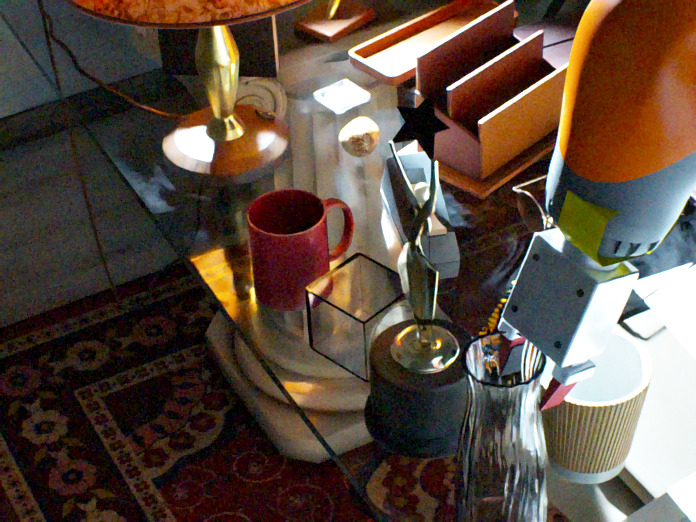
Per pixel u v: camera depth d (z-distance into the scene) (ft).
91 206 10.036
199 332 8.941
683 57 3.346
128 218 9.908
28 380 8.678
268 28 6.235
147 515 7.810
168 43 6.341
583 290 3.767
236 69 5.700
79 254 9.630
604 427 4.281
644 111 3.412
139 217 9.911
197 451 8.164
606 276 3.770
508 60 5.754
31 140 10.685
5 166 10.469
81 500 7.914
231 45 5.639
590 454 4.363
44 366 8.768
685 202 3.684
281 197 5.191
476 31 5.786
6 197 10.172
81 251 9.653
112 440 8.260
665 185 3.547
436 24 6.640
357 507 7.786
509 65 5.772
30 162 10.490
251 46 6.297
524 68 5.858
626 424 4.315
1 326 9.104
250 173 5.750
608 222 3.618
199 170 5.749
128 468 8.085
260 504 7.836
